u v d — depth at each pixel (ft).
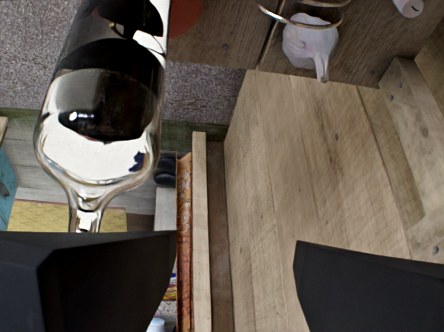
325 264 0.305
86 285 0.200
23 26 4.112
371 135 1.954
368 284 0.231
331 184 2.378
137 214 8.347
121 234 0.288
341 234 2.188
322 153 2.545
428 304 0.168
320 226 2.501
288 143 3.210
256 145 4.202
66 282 0.179
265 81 4.016
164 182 6.900
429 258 0.972
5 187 6.000
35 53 4.479
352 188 2.113
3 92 4.987
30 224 8.646
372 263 0.229
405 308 0.187
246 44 1.263
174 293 7.893
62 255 0.174
